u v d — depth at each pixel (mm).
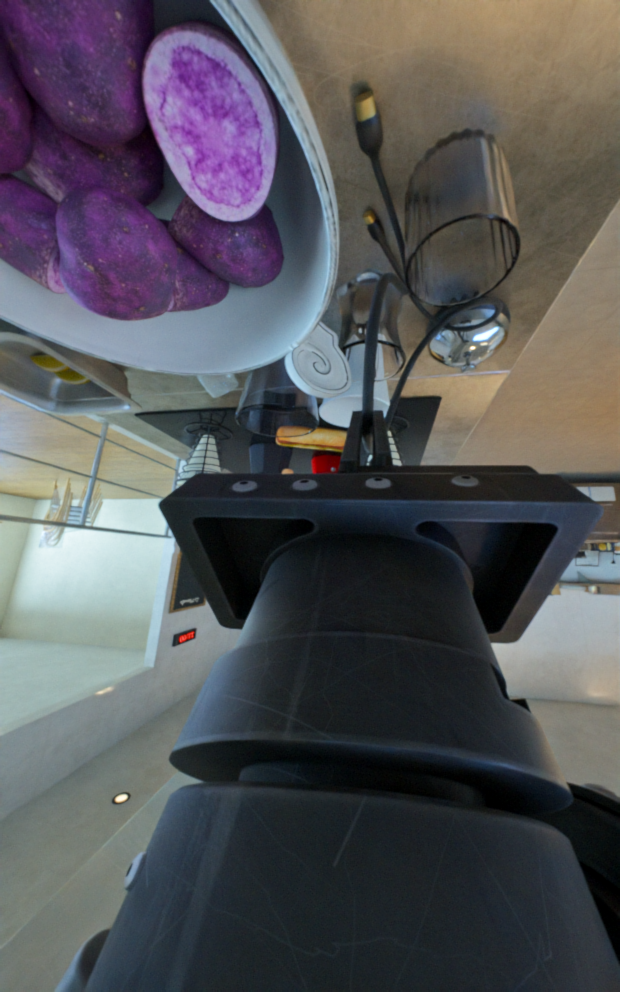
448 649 50
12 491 5206
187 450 815
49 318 234
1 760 1711
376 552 73
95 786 1974
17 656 4413
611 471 3270
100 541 5515
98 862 404
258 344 262
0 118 131
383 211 248
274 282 248
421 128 200
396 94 186
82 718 2166
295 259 226
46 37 112
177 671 3145
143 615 5059
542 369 1615
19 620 5393
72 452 3131
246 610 119
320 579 67
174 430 678
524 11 157
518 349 402
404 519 77
